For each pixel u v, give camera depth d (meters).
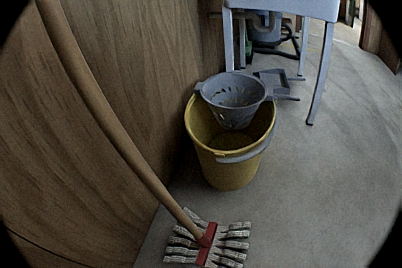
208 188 0.703
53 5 0.103
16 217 0.165
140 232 0.551
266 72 1.217
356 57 1.435
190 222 0.393
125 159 0.233
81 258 0.298
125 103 0.426
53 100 0.238
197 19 0.750
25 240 0.172
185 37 0.672
